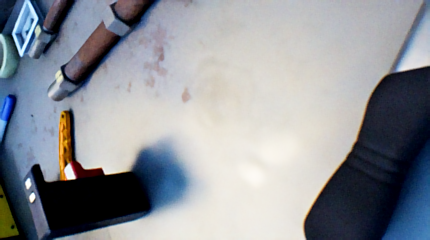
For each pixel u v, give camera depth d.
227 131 0.258
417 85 0.150
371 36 0.185
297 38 0.219
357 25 0.191
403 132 0.152
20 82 0.595
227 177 0.256
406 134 0.151
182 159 0.293
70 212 0.287
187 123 0.291
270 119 0.231
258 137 0.238
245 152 0.245
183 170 0.291
